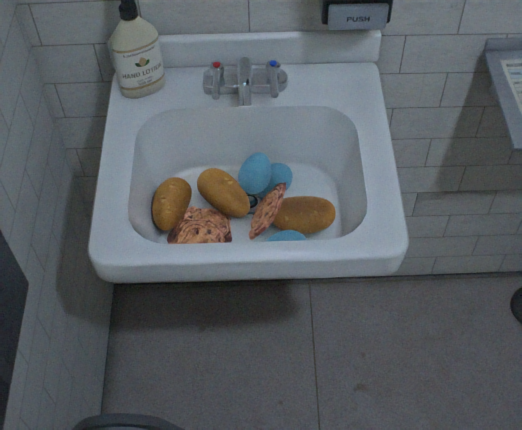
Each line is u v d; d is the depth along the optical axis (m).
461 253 2.016
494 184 1.766
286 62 1.400
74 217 1.669
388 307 2.045
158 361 1.953
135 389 1.905
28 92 1.352
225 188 1.313
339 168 1.378
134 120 1.322
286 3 1.314
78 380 1.652
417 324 2.012
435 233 1.931
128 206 1.211
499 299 2.055
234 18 1.338
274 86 1.284
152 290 2.085
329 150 1.387
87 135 1.582
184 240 1.305
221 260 1.142
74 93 1.479
